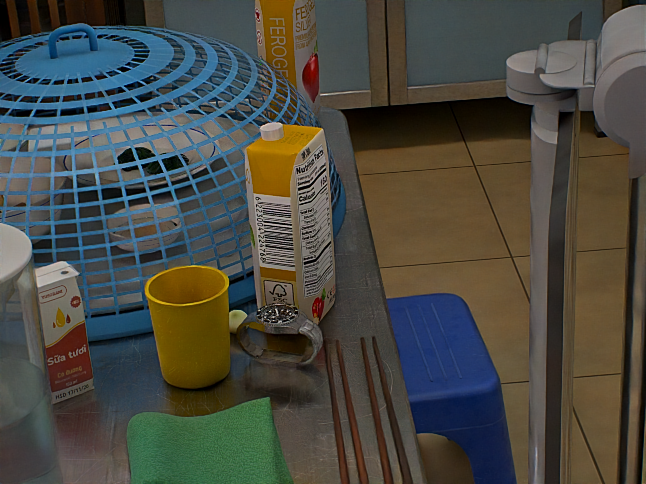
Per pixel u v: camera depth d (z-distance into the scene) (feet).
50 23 9.672
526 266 8.140
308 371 4.388
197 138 5.905
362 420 4.134
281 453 3.944
